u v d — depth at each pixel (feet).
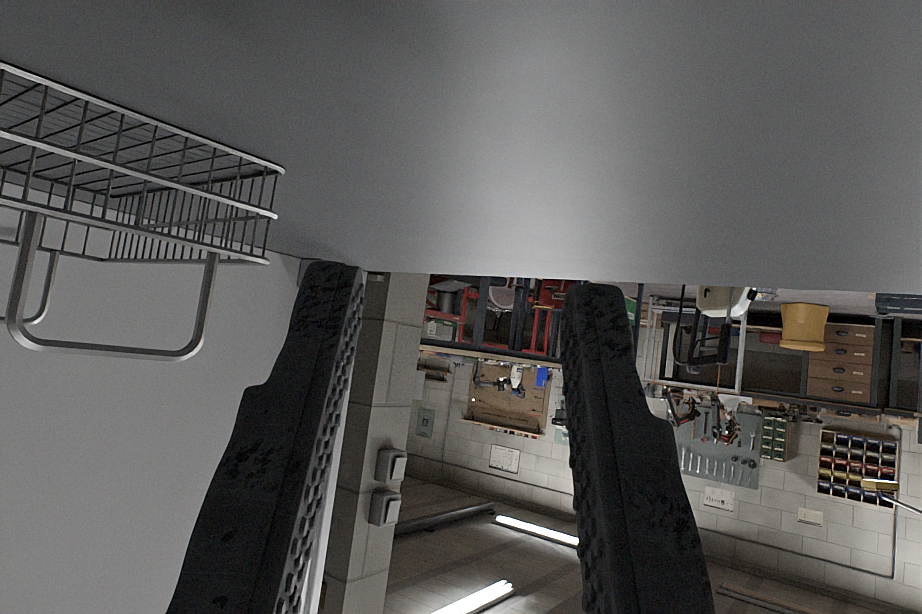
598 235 1.333
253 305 2.293
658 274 1.717
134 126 0.992
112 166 0.889
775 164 0.784
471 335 28.470
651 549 0.287
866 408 17.962
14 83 0.867
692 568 0.282
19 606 1.721
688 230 1.182
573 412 0.381
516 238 1.487
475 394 27.774
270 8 0.569
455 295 27.739
